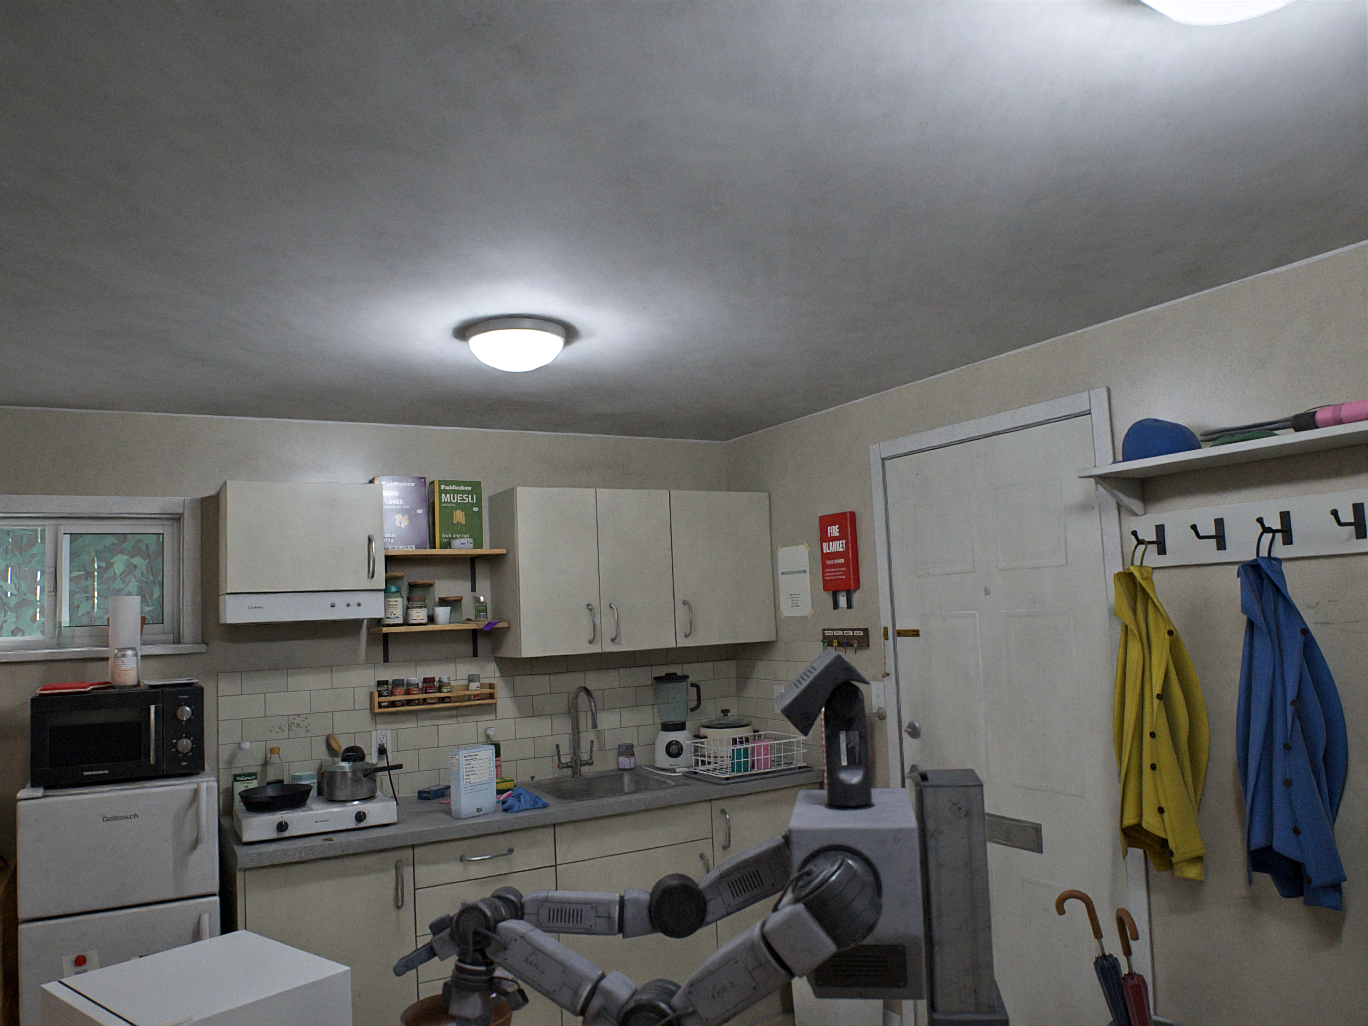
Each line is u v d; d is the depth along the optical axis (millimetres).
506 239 1923
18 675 3007
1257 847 2105
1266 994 2267
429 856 3012
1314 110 1501
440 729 3644
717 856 3510
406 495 3597
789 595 3981
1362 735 2099
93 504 3153
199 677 3267
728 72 1349
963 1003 1454
